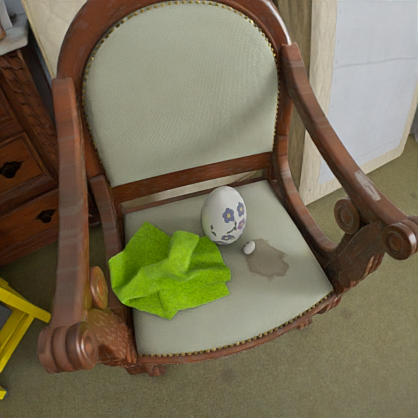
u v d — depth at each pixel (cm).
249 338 50.0
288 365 76.9
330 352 78.4
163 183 65.8
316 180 103.7
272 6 42.4
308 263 56.8
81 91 44.0
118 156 53.5
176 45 41.8
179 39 41.3
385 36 76.1
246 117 55.8
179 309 49.4
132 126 49.6
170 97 47.9
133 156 54.5
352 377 72.5
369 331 81.5
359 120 95.5
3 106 57.2
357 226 44.0
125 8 37.2
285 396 70.8
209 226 51.7
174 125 52.2
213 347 49.1
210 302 51.4
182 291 52.2
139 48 40.4
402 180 126.7
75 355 24.8
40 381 71.9
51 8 54.1
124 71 42.2
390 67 86.0
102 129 48.4
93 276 36.8
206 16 40.2
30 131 67.3
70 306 29.5
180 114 50.9
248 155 65.1
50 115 70.4
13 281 94.3
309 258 57.9
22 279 95.1
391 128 111.5
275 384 73.4
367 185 41.8
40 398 68.4
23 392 68.9
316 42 66.1
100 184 57.6
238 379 74.9
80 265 33.9
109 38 38.6
